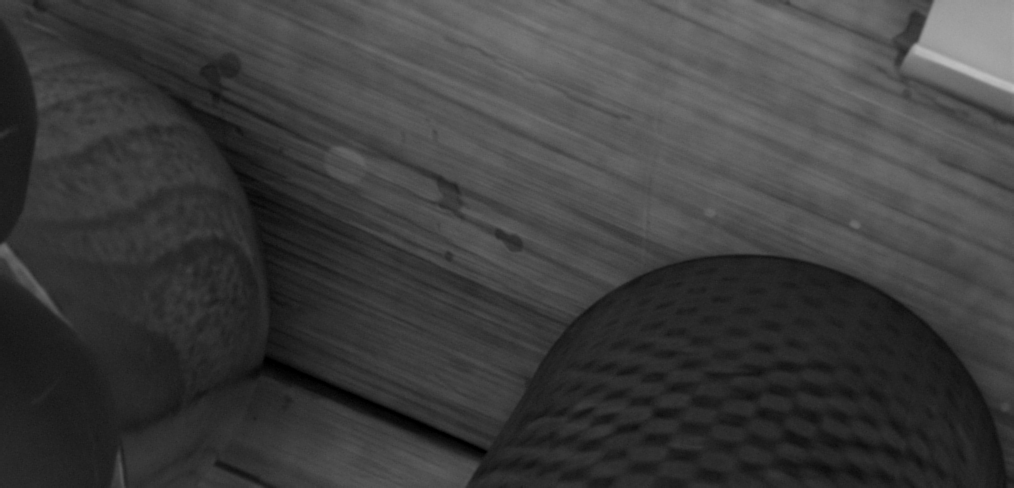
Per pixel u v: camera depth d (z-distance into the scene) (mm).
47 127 301
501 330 358
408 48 341
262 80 349
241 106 352
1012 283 336
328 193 355
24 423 82
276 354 369
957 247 335
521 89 340
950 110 327
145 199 306
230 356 321
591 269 350
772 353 307
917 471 298
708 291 330
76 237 287
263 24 345
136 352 290
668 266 346
